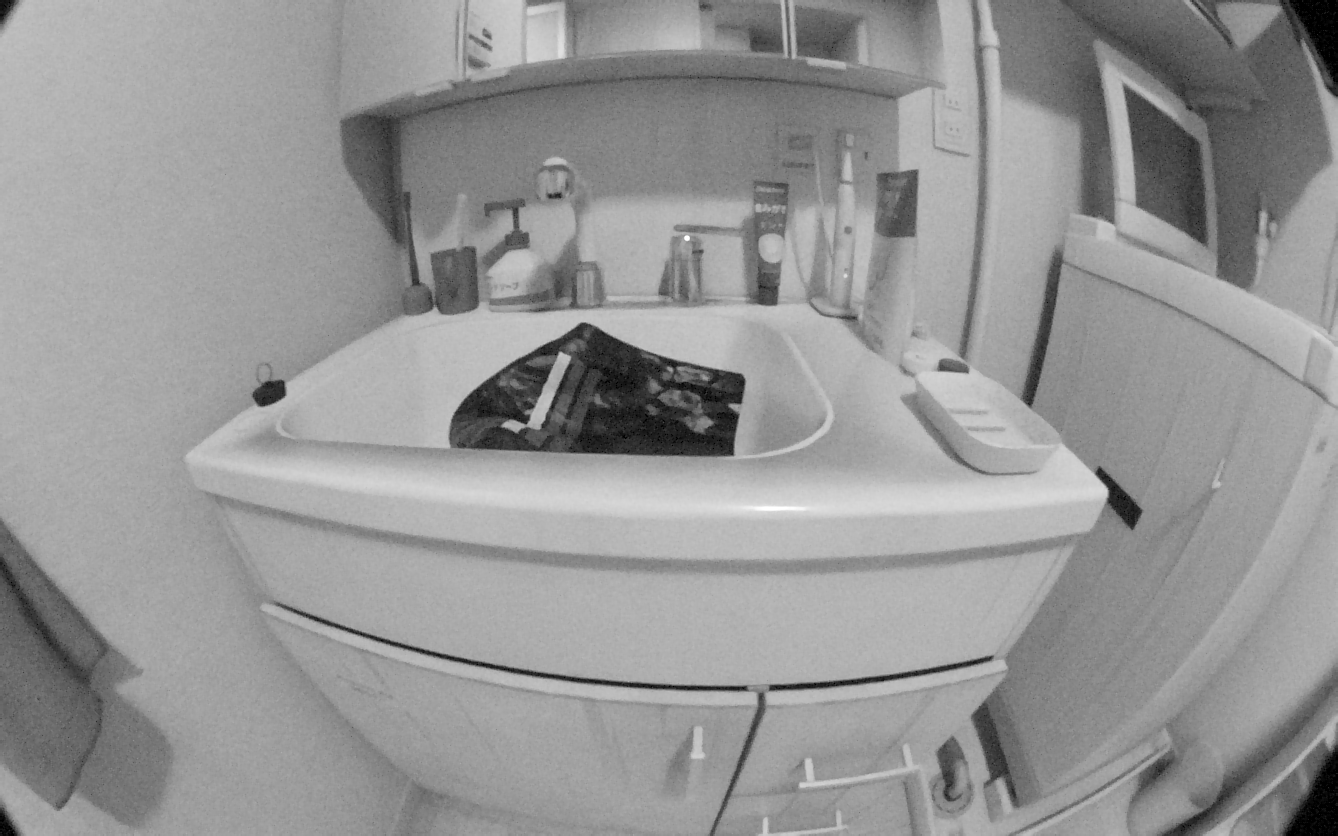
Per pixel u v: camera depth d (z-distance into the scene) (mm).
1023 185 537
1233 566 177
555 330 573
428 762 470
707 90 522
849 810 459
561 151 575
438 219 628
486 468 262
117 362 206
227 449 279
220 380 347
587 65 449
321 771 399
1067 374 548
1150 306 344
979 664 298
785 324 521
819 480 244
